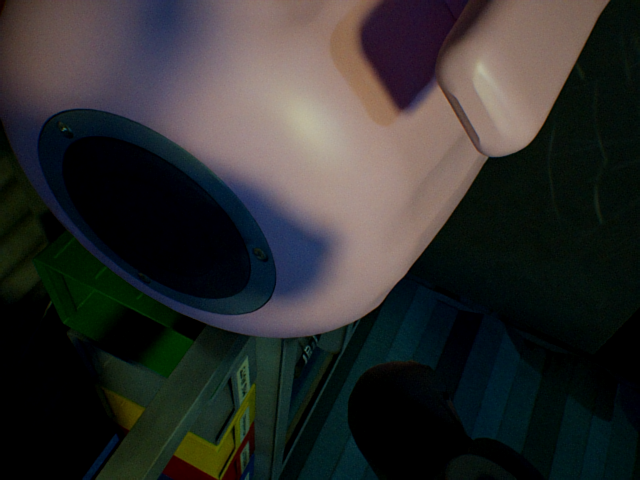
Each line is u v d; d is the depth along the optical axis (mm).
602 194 370
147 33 158
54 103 184
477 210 424
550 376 1732
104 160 191
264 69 157
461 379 1669
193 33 156
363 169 170
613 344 1783
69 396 1321
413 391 99
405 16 179
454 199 222
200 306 238
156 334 775
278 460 1192
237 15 157
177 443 532
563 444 1586
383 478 98
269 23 158
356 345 1711
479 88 124
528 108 129
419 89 181
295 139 162
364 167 170
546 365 1762
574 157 360
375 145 170
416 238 201
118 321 780
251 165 166
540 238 416
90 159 194
